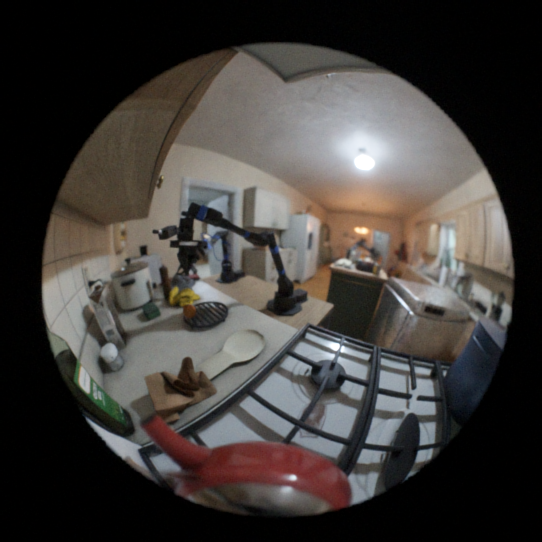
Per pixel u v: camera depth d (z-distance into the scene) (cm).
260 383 24.5
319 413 17.2
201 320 40.6
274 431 13.9
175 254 158.5
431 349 42.3
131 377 13.7
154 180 18.3
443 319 38.5
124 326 27.8
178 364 23.9
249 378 25.0
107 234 34.2
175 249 156.7
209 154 141.4
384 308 96.0
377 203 328.1
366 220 547.6
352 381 21.0
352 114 52.2
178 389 15.1
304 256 324.8
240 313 50.4
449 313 35.3
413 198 184.3
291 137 121.3
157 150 8.9
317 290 315.5
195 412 14.1
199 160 134.3
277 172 249.1
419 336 48.2
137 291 39.3
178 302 52.7
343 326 151.7
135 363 17.9
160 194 112.1
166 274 50.8
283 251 271.9
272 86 31.2
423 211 209.4
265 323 45.5
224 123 81.4
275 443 7.7
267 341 37.1
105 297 16.2
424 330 45.9
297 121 85.7
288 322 64.2
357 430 10.0
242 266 275.2
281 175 265.1
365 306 130.7
